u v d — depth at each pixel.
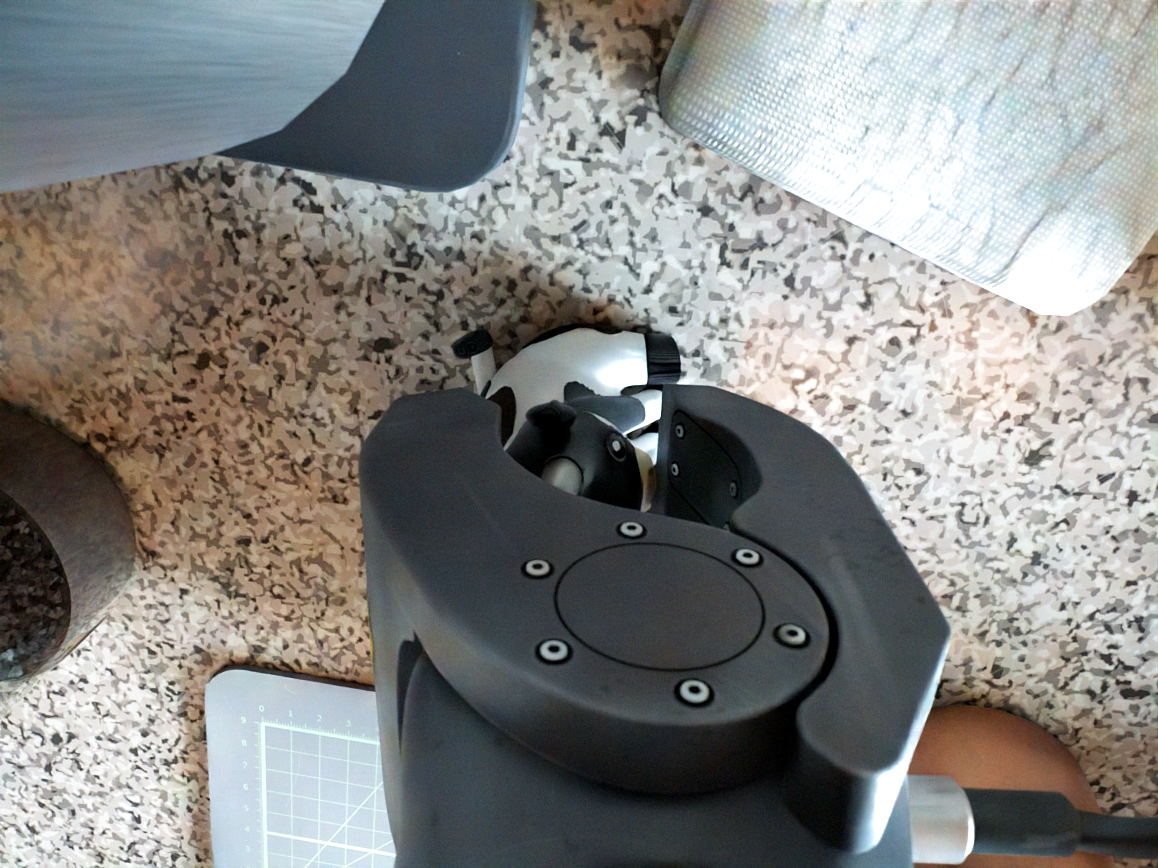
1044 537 0.250
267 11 0.081
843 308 0.231
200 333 0.253
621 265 0.233
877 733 0.094
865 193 0.196
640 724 0.095
